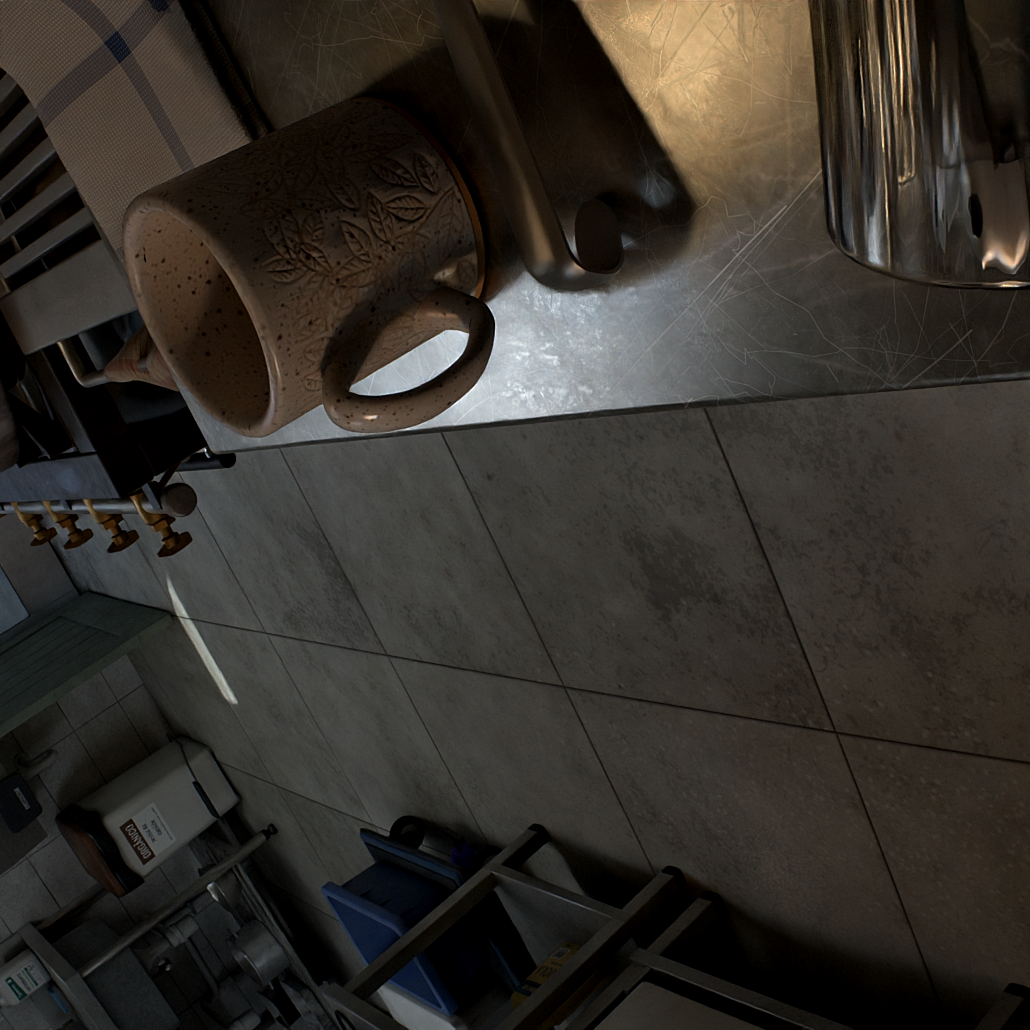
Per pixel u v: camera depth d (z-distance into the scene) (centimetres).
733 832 226.5
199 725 458.1
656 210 35.4
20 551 474.3
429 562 258.2
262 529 314.6
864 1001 223.6
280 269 36.9
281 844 461.6
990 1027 182.9
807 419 161.6
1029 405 135.4
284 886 493.4
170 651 435.0
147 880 487.0
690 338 37.1
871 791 191.0
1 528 470.2
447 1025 302.3
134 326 137.7
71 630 438.8
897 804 187.9
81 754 473.1
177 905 432.6
